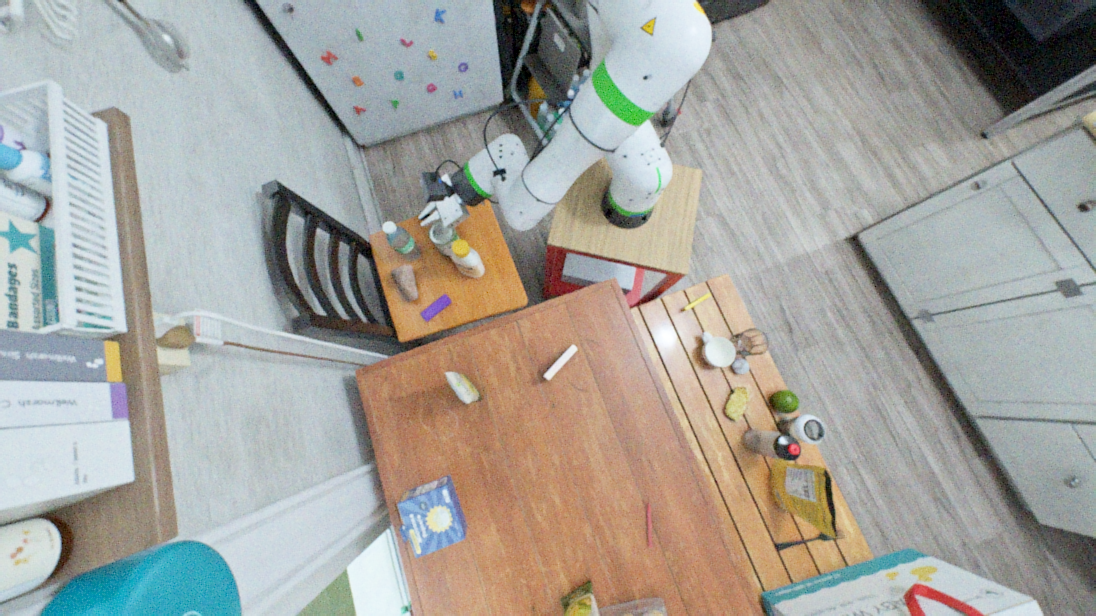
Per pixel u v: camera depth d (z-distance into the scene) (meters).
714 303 1.335
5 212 0.365
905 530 1.585
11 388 0.275
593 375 0.962
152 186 0.617
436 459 0.908
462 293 1.206
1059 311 1.240
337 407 0.941
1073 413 1.288
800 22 2.258
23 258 0.352
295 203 0.930
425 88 1.733
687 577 0.848
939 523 1.592
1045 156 1.151
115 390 0.343
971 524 1.591
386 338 1.135
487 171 0.922
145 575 0.339
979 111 2.105
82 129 0.392
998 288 1.367
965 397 1.596
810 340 1.783
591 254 1.145
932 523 1.592
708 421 1.235
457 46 1.595
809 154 2.033
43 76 0.504
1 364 0.277
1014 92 2.137
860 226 1.929
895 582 1.019
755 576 1.126
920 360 1.761
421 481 0.895
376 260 1.233
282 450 0.700
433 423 0.928
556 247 1.164
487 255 1.239
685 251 1.138
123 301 0.374
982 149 2.044
